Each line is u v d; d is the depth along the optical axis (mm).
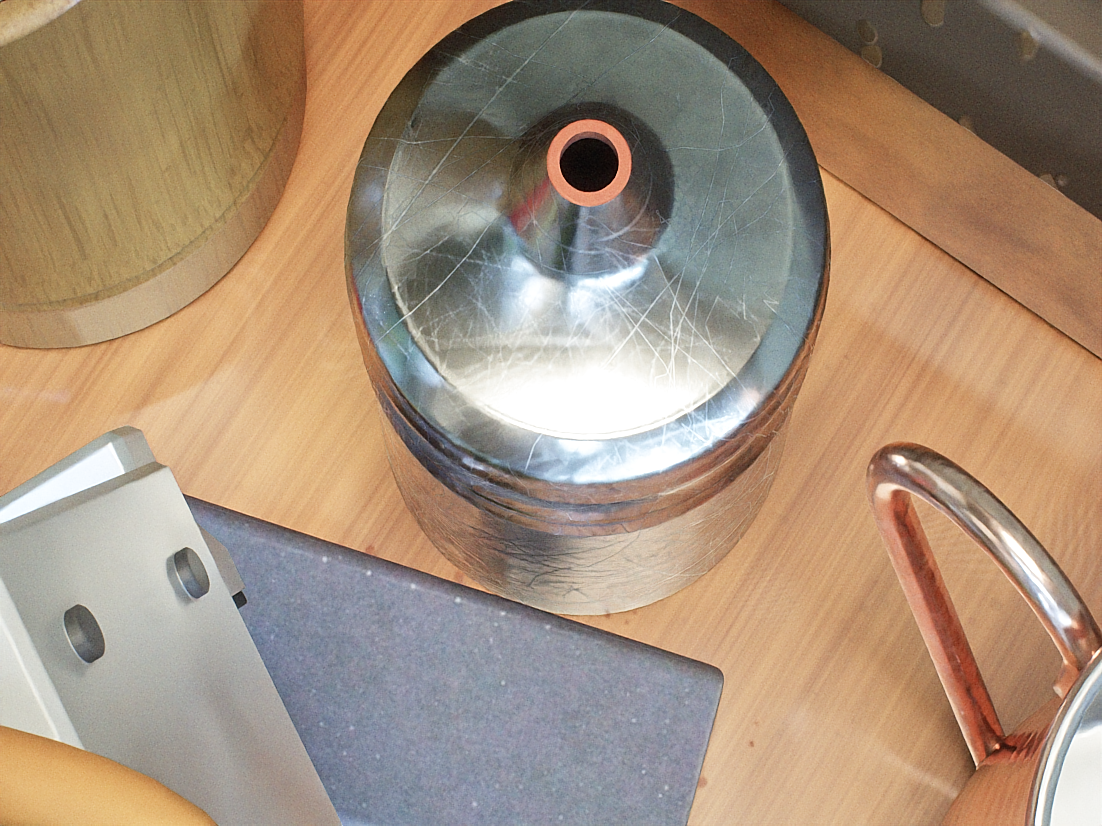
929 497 416
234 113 483
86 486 377
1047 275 507
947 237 522
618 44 448
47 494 378
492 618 503
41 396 524
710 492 460
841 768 505
